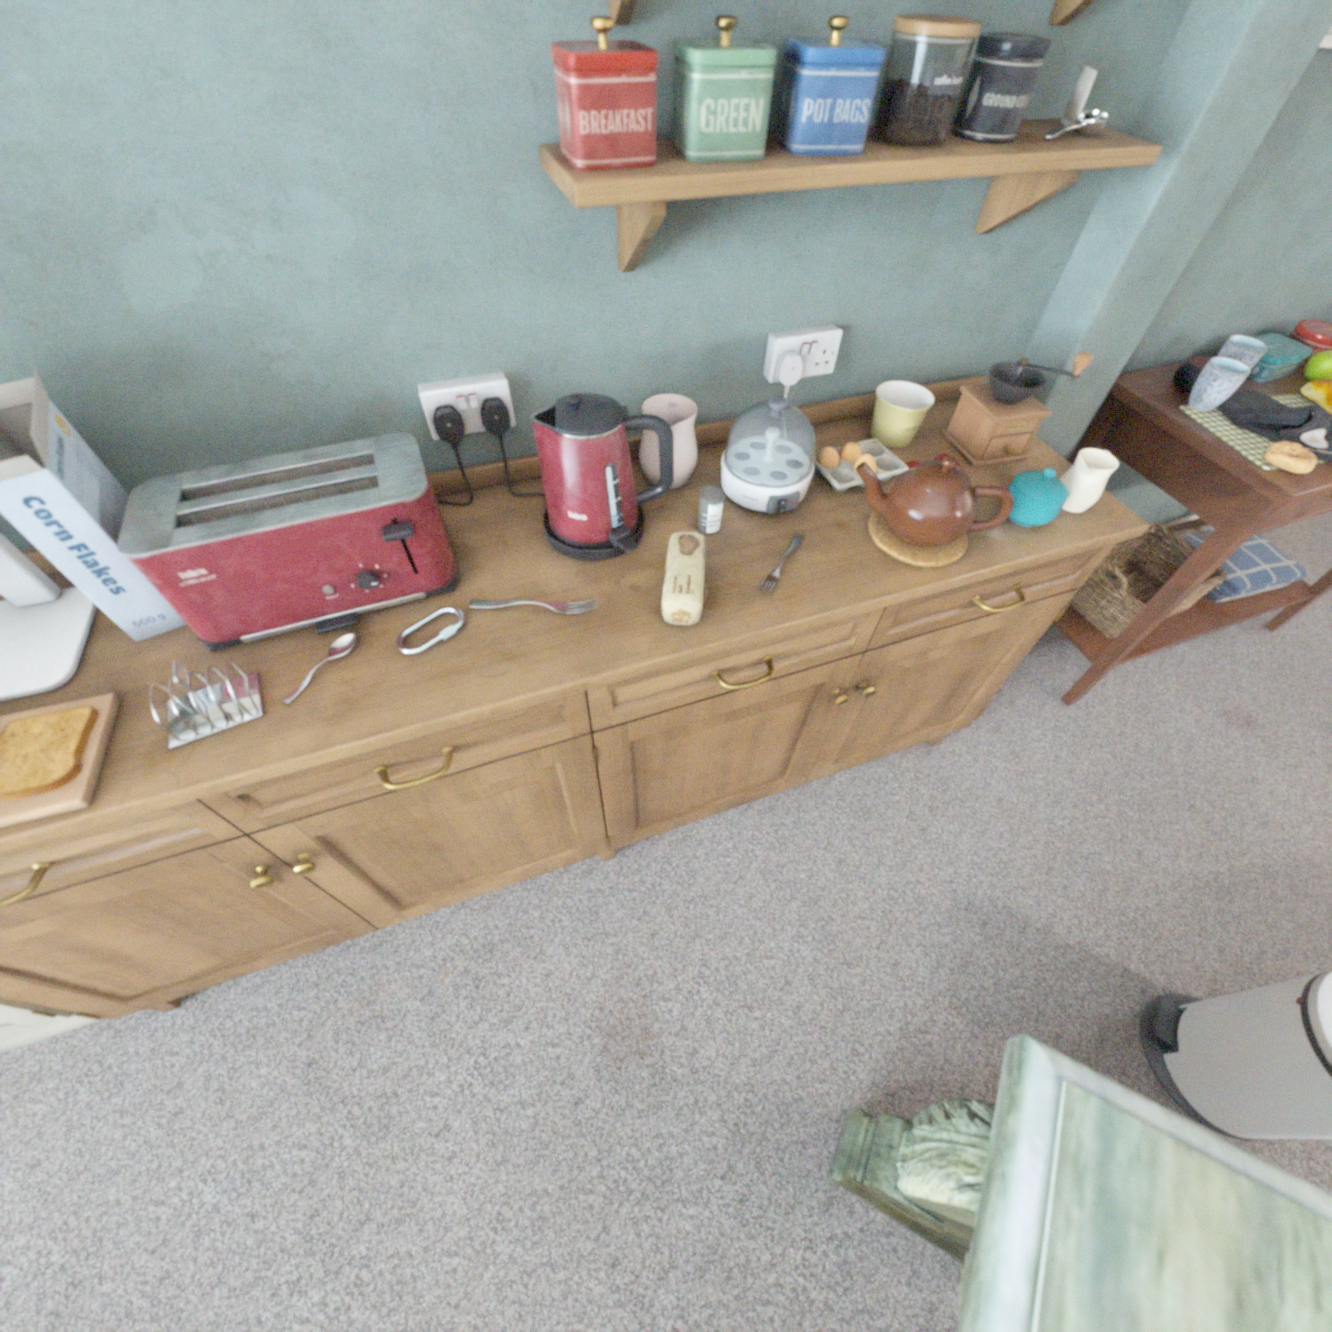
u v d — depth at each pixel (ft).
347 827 3.260
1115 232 3.783
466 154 2.600
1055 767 5.949
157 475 3.132
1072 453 5.818
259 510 2.684
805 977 4.733
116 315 2.588
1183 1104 4.226
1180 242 3.827
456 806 3.455
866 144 2.791
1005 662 4.743
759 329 3.708
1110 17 3.047
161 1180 3.871
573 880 5.160
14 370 2.601
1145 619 5.351
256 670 2.836
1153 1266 1.751
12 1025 3.987
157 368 2.785
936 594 3.537
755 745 4.265
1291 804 5.751
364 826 3.300
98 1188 3.834
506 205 2.789
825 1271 3.695
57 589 3.023
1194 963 4.848
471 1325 3.512
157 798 2.433
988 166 2.775
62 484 2.348
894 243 3.586
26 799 2.346
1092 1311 1.691
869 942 4.904
